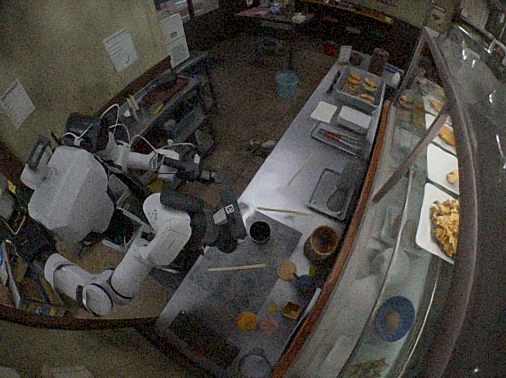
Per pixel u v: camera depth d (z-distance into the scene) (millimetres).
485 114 208
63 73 747
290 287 664
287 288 662
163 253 353
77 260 1493
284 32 2579
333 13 3258
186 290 651
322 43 3722
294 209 820
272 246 742
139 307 1347
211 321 596
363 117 1033
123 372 256
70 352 180
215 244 493
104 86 1088
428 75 422
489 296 84
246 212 813
